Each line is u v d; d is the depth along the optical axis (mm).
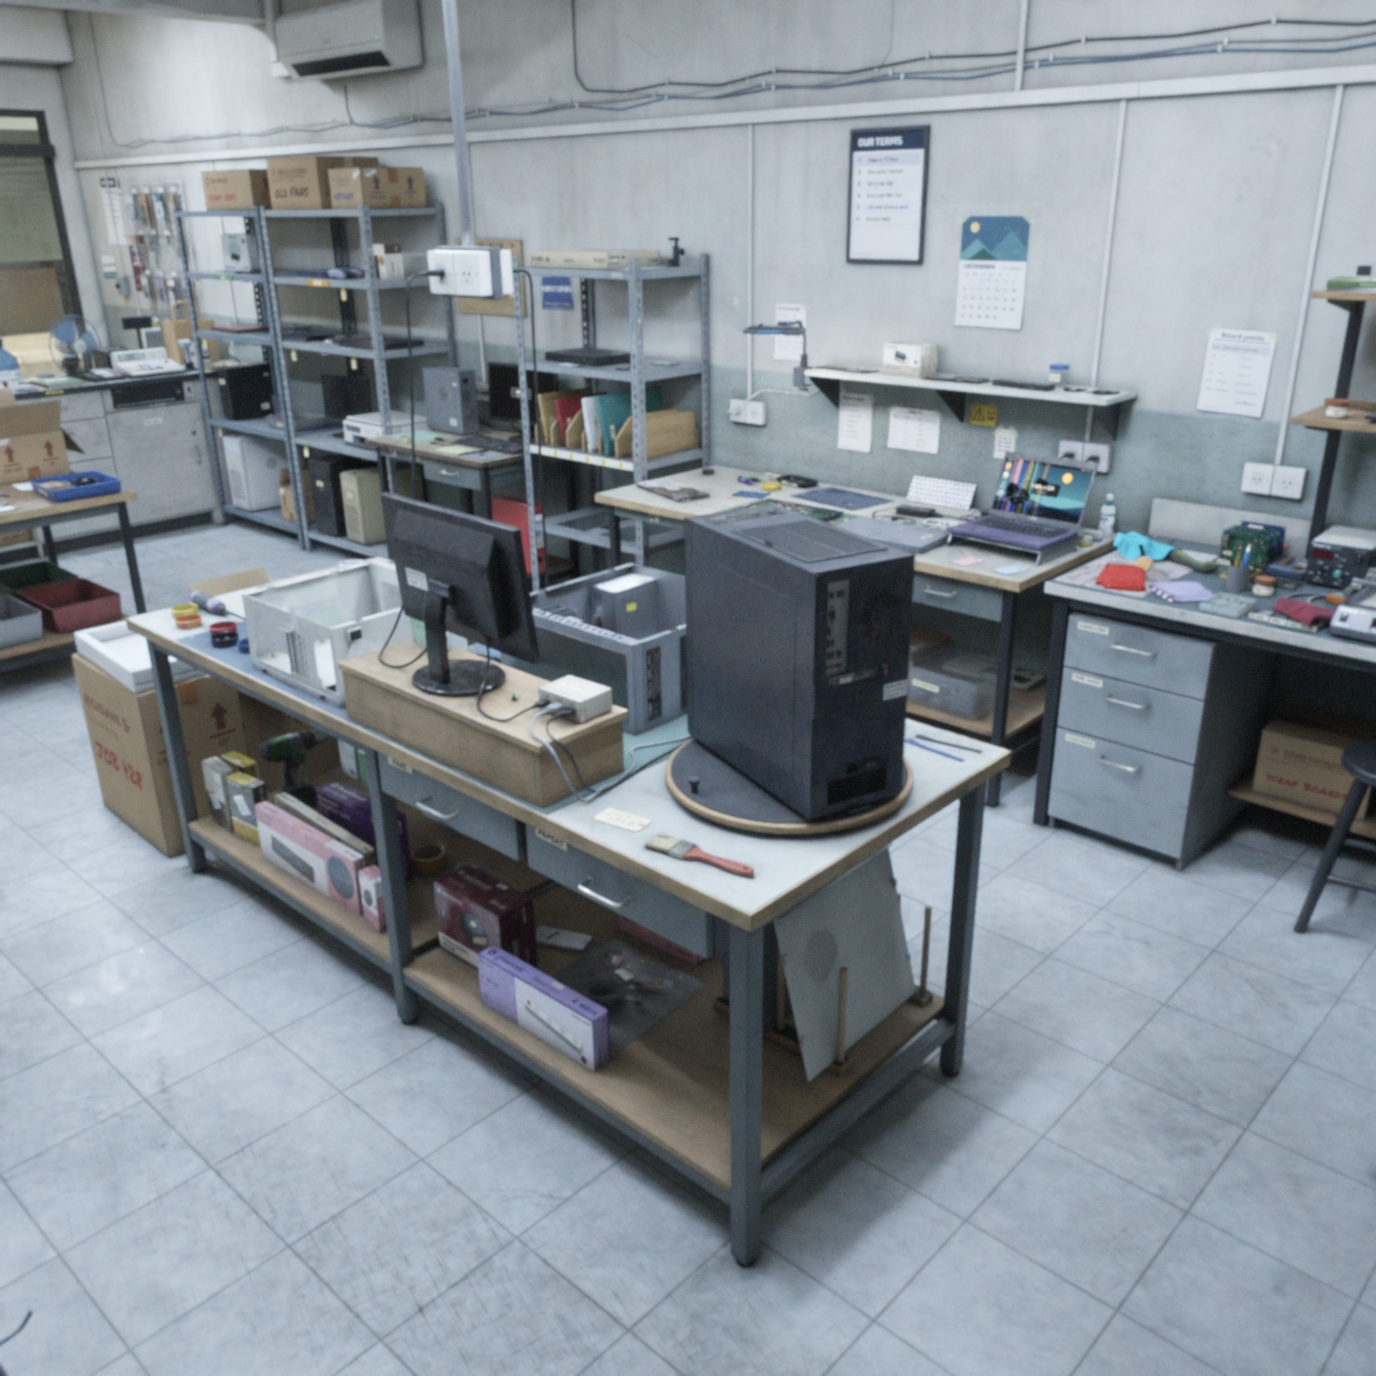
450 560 2324
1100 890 3398
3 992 3034
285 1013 2938
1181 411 3777
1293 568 3452
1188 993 2957
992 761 2377
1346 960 3073
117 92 7758
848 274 4455
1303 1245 2247
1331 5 3214
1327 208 3352
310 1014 2933
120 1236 2309
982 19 3855
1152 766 3428
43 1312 2153
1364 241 3315
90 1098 2668
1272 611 3141
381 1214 2349
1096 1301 2140
